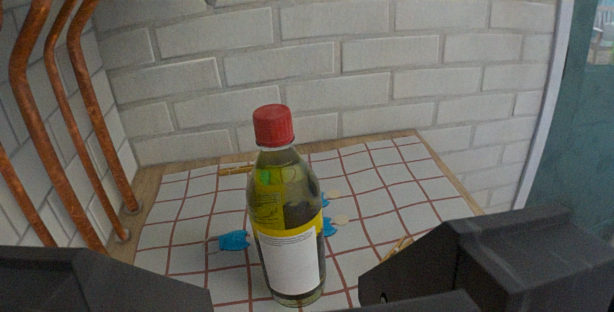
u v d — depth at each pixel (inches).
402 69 26.78
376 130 29.44
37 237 12.93
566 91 30.32
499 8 24.71
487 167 34.06
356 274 17.14
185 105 25.57
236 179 25.07
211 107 26.02
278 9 22.90
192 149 27.71
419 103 28.70
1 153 9.80
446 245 2.11
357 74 26.48
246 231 20.25
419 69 26.98
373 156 26.29
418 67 26.87
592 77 29.88
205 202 23.03
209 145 27.78
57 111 16.13
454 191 21.95
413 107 28.77
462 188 22.21
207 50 23.60
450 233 2.04
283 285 14.52
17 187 10.61
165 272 17.92
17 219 11.67
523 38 26.57
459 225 2.03
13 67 10.62
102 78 22.14
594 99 31.58
